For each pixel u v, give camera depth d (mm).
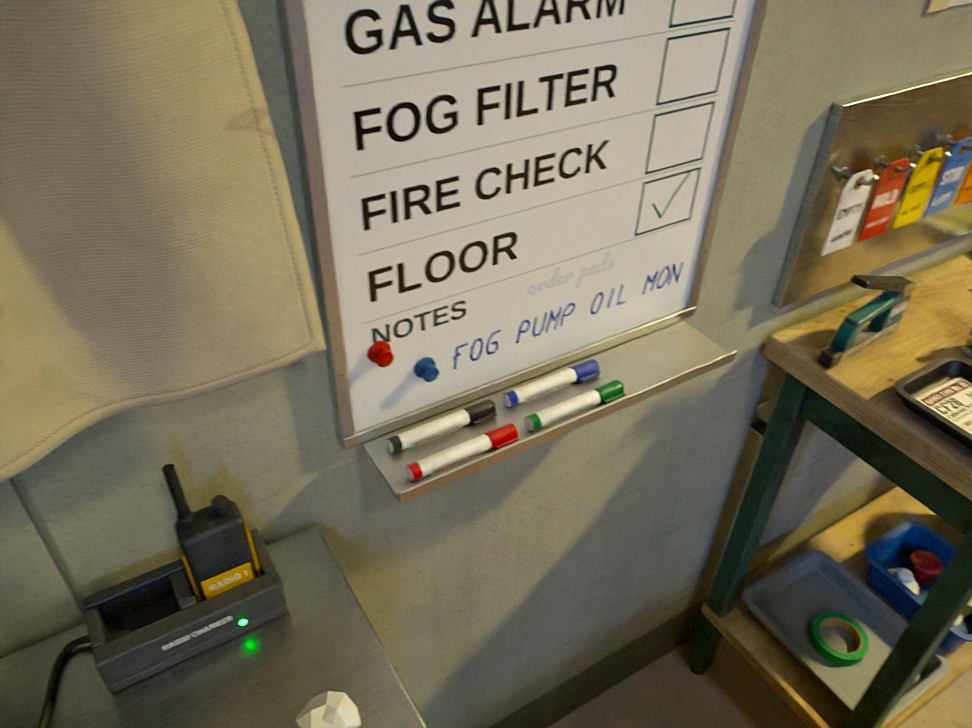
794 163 965
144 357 578
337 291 683
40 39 437
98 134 471
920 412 996
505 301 810
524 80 669
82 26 433
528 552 1153
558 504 1122
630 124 764
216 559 701
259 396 723
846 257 1130
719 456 1316
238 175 529
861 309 1072
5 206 490
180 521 674
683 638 1739
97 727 667
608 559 1310
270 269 580
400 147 641
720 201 901
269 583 728
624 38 701
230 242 548
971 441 934
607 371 910
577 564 1260
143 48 453
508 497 1042
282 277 591
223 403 706
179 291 550
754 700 1652
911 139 1044
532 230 774
